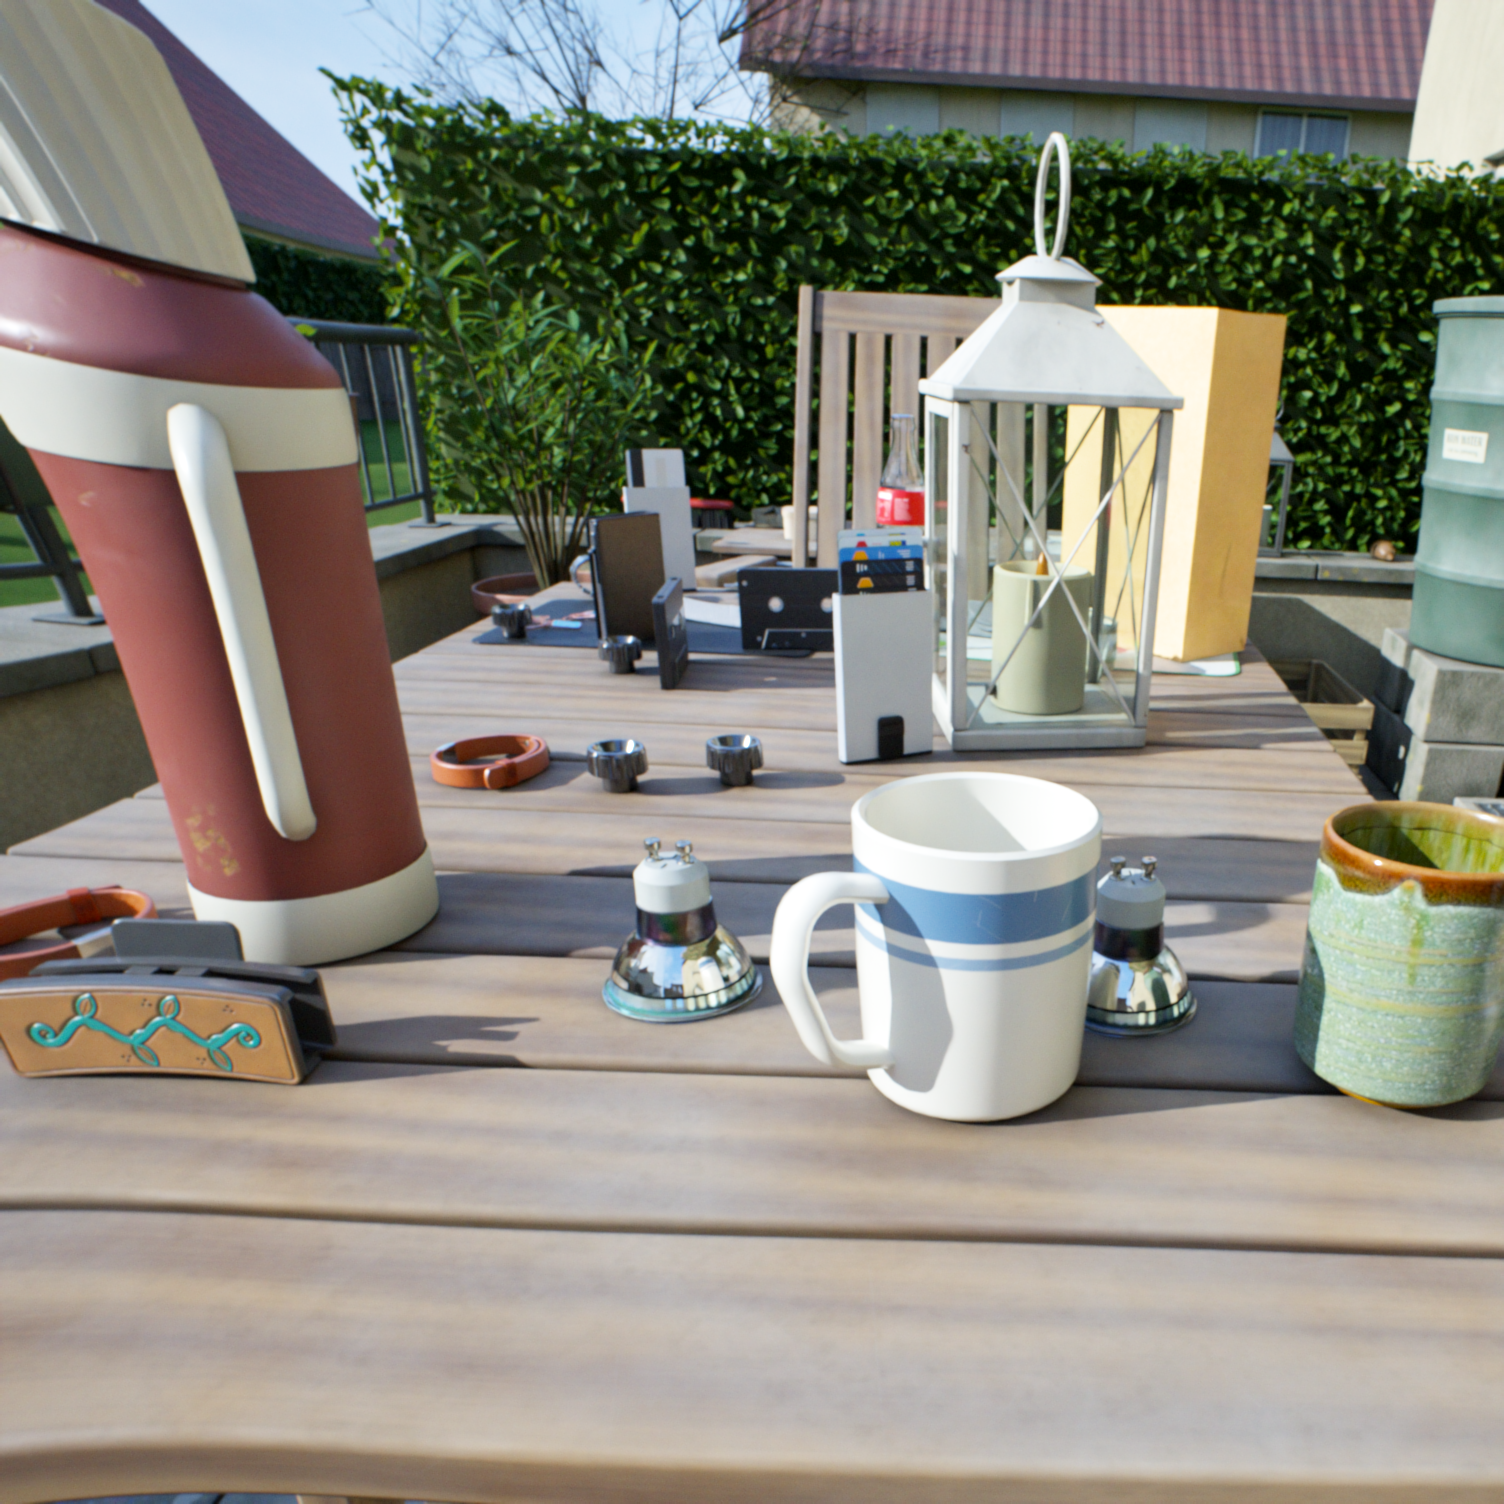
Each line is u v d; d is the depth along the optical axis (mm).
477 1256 325
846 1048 374
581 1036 430
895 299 1941
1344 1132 397
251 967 394
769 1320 309
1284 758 782
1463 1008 380
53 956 442
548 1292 314
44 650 1765
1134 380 688
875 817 389
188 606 398
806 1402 285
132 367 367
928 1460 273
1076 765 749
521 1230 337
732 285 3206
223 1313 299
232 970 393
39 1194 339
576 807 640
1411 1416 290
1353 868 374
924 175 3089
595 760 646
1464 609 2738
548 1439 272
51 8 357
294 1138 367
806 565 1906
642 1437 274
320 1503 528
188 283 379
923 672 728
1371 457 3426
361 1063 408
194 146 383
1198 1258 337
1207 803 694
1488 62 6620
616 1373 290
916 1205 353
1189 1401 291
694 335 3225
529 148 3053
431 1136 372
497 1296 312
